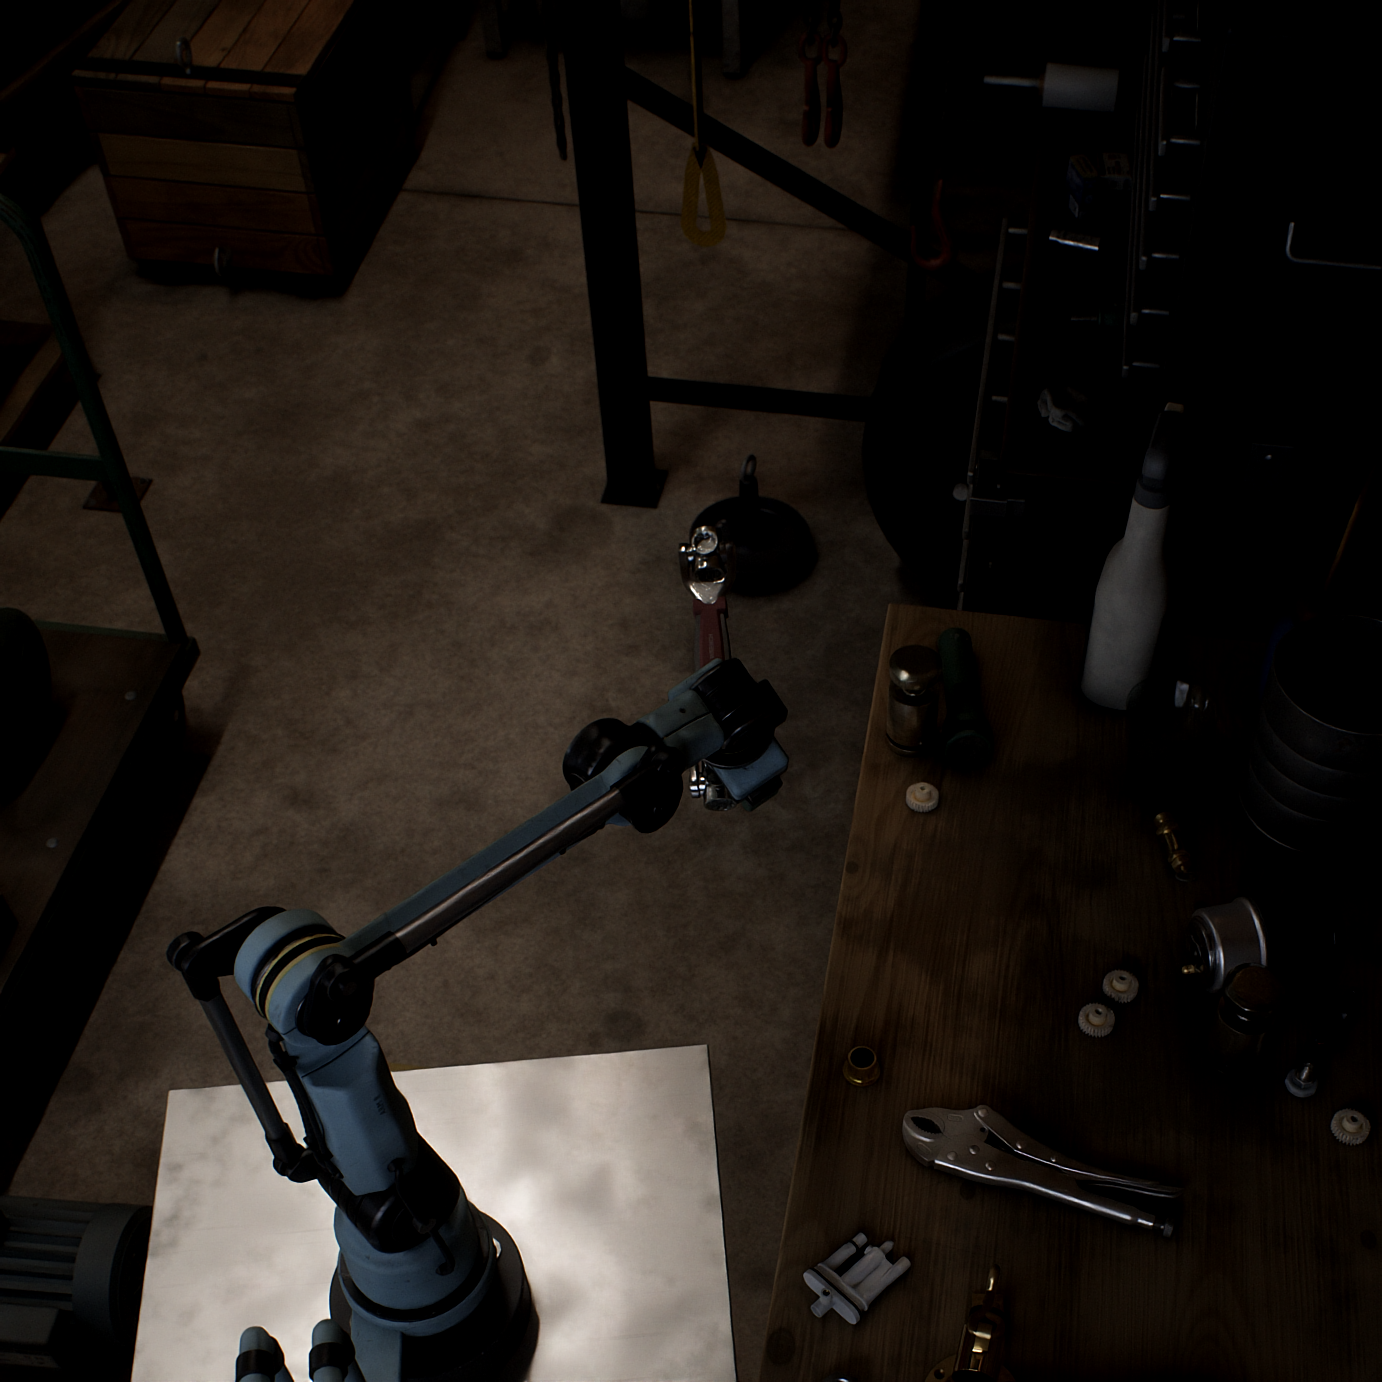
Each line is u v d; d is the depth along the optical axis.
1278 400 1.814
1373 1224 1.438
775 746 1.328
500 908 2.721
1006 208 3.982
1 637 2.442
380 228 3.871
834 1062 1.521
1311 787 1.612
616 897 2.741
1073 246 2.144
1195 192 1.676
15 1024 2.567
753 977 2.653
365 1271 1.304
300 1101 1.175
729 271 3.801
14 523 3.243
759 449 3.428
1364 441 1.839
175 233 3.608
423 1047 2.561
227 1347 1.433
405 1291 1.321
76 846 2.494
